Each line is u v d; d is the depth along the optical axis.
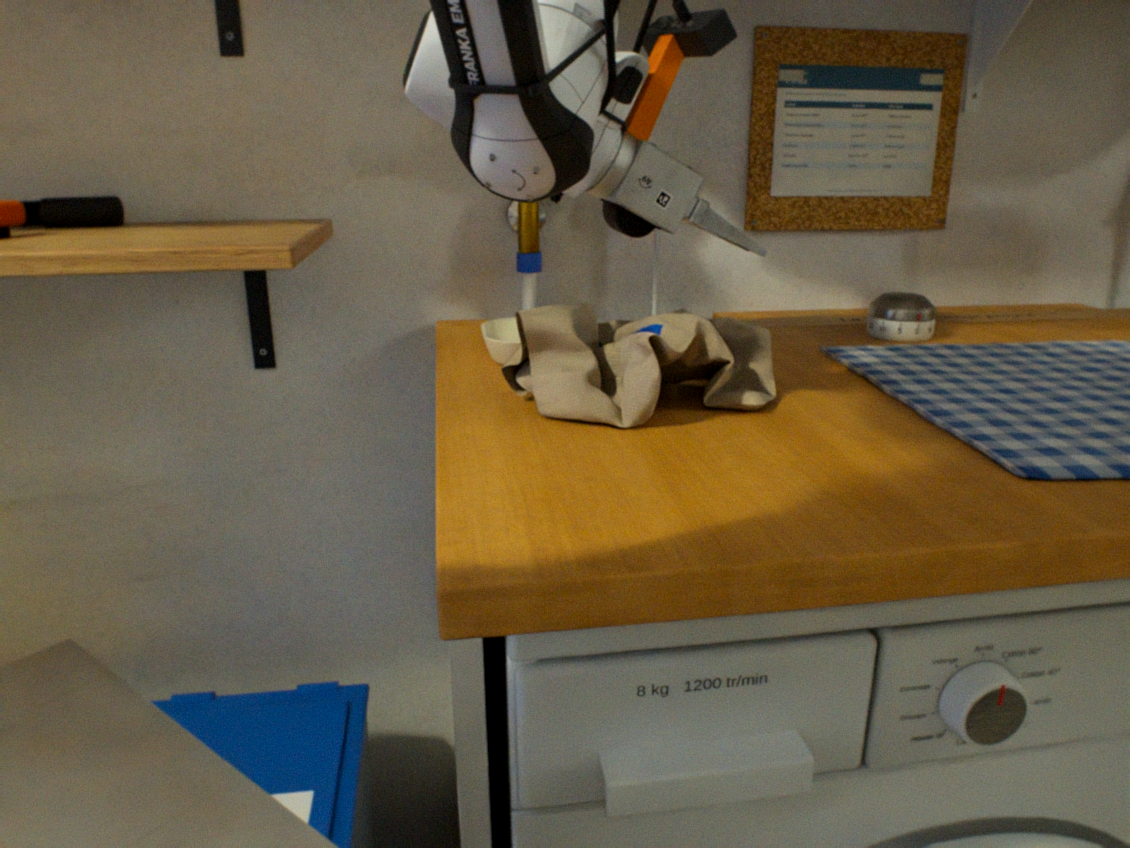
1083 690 0.524
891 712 0.503
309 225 0.857
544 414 0.629
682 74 0.957
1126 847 0.589
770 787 0.472
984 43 0.985
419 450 1.043
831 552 0.425
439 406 0.664
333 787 0.871
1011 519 0.462
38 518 0.993
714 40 0.681
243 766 0.899
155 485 1.004
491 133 0.556
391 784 1.186
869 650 0.486
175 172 0.904
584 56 0.581
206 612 1.063
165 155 0.897
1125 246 1.113
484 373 0.761
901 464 0.543
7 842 0.359
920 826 0.542
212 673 1.091
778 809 0.518
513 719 0.472
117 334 0.945
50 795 0.387
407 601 1.103
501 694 0.539
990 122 1.031
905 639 0.489
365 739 1.014
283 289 0.959
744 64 0.964
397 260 0.970
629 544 0.434
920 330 0.881
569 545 0.432
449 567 0.409
